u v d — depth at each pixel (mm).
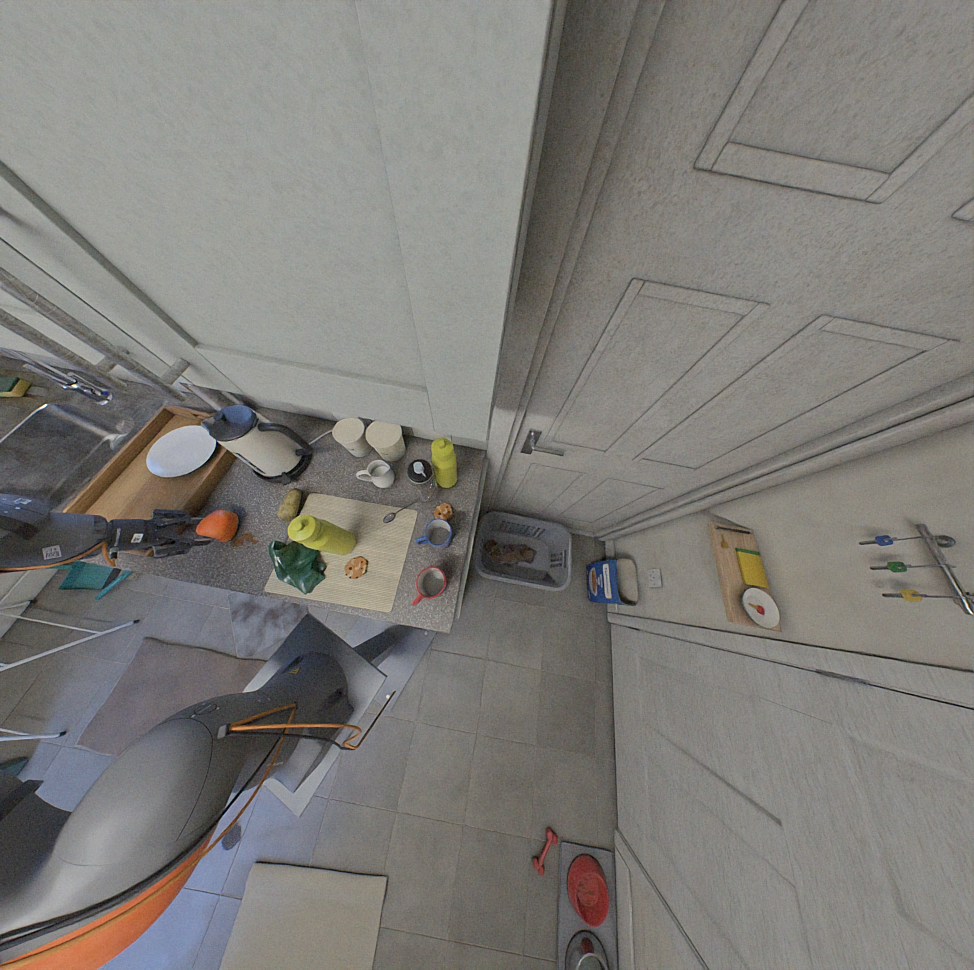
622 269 413
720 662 879
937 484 523
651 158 310
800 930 600
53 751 1160
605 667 1463
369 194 135
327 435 918
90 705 1231
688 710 965
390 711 1309
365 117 112
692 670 975
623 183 331
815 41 235
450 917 1056
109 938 291
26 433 856
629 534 1529
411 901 1064
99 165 144
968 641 461
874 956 496
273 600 1469
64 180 154
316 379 270
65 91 121
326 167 129
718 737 845
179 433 852
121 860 298
